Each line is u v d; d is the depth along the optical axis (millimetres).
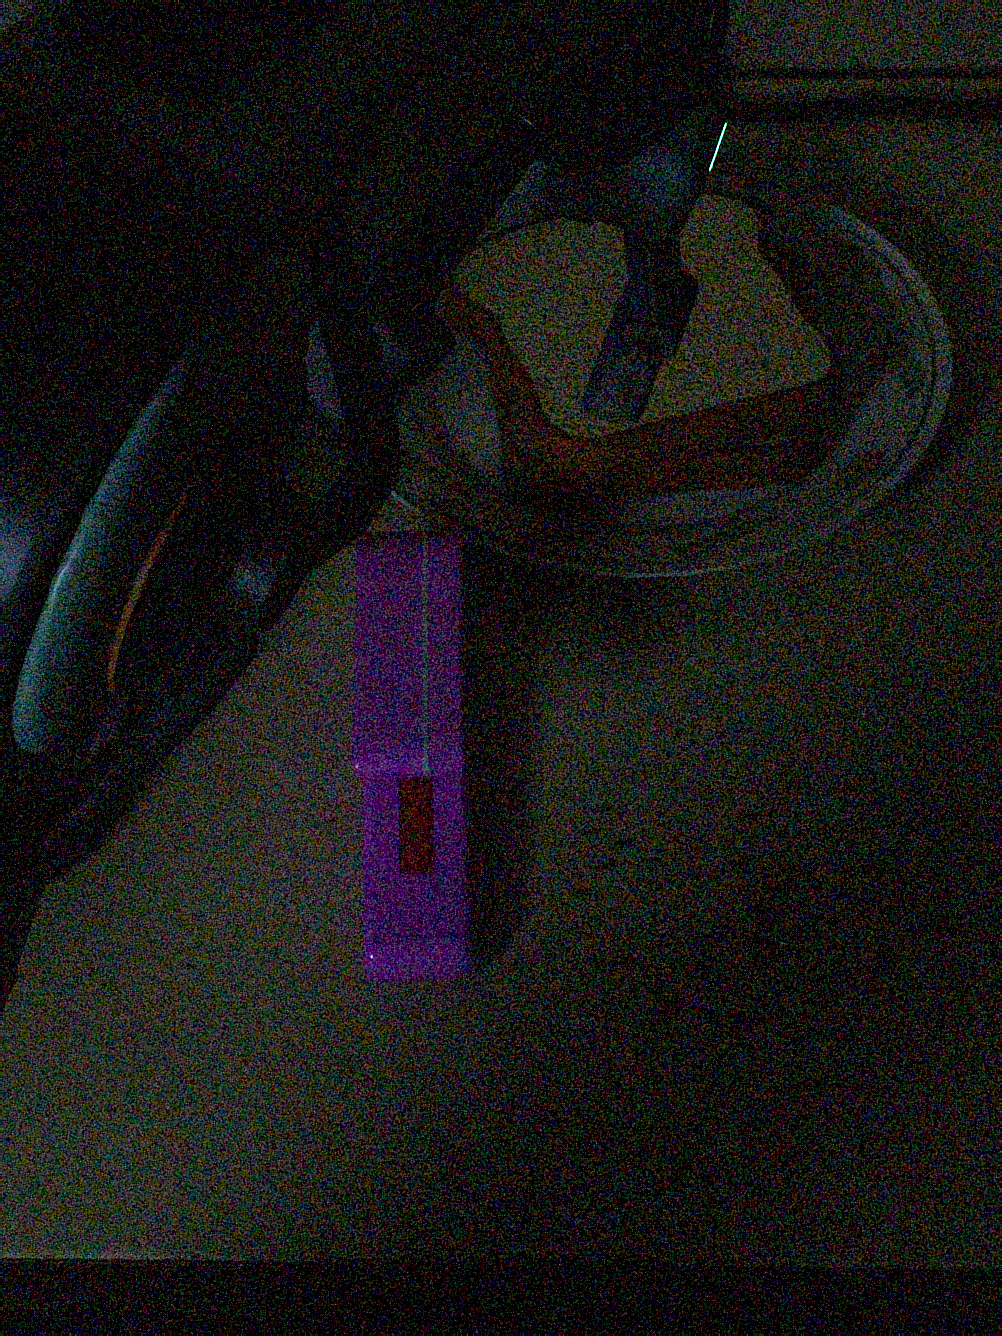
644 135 737
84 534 399
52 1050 945
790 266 1111
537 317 1077
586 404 849
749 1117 923
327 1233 904
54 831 463
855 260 1121
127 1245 904
